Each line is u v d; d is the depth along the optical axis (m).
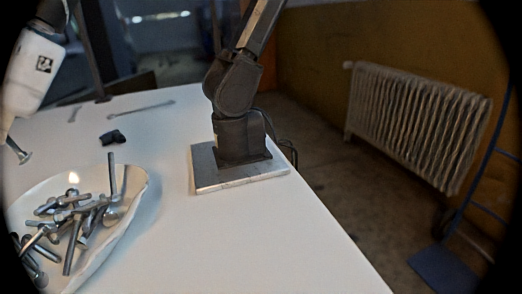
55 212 0.260
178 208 0.330
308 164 1.886
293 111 2.932
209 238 0.281
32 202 0.309
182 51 10.038
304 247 0.263
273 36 3.411
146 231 0.294
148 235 0.288
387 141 1.585
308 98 2.925
